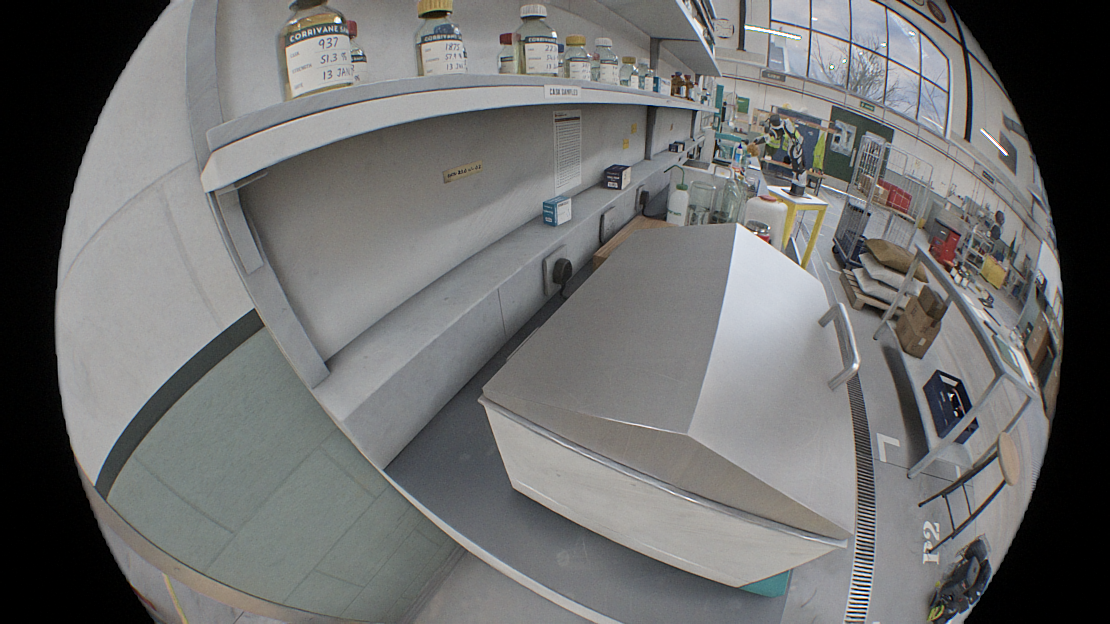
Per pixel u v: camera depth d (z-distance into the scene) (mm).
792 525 153
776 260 357
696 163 1132
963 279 872
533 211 760
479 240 623
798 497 142
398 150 393
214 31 88
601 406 196
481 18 411
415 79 166
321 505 428
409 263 487
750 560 201
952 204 4031
